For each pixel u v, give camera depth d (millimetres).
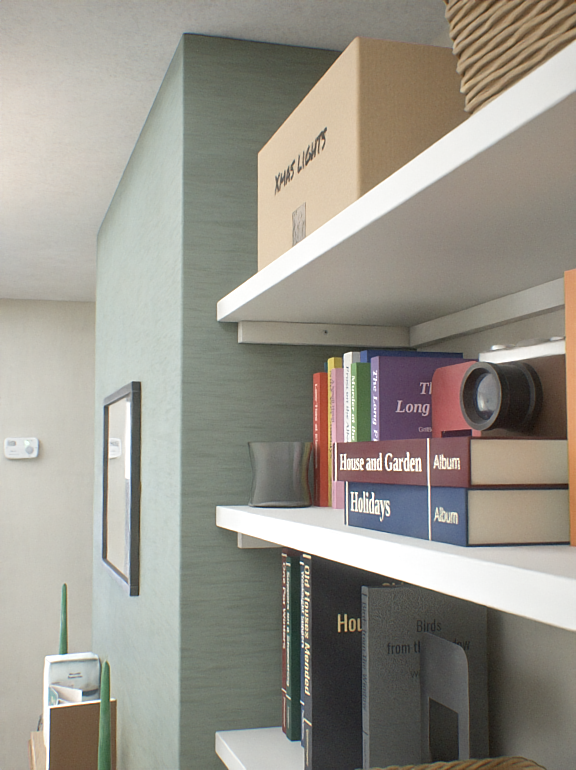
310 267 998
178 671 1338
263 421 1394
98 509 2455
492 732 1223
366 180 888
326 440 1337
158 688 1497
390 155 897
